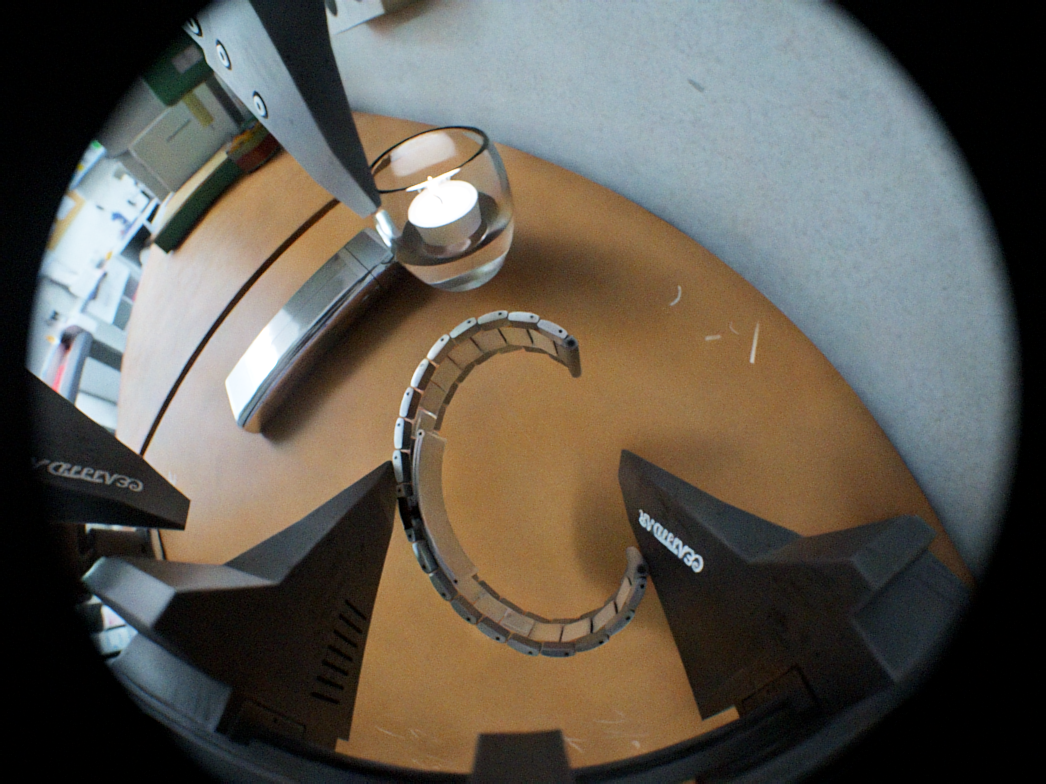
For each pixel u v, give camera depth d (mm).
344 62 278
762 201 132
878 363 119
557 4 98
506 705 109
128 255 1202
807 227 117
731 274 173
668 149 156
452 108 263
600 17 95
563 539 137
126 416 223
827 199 94
